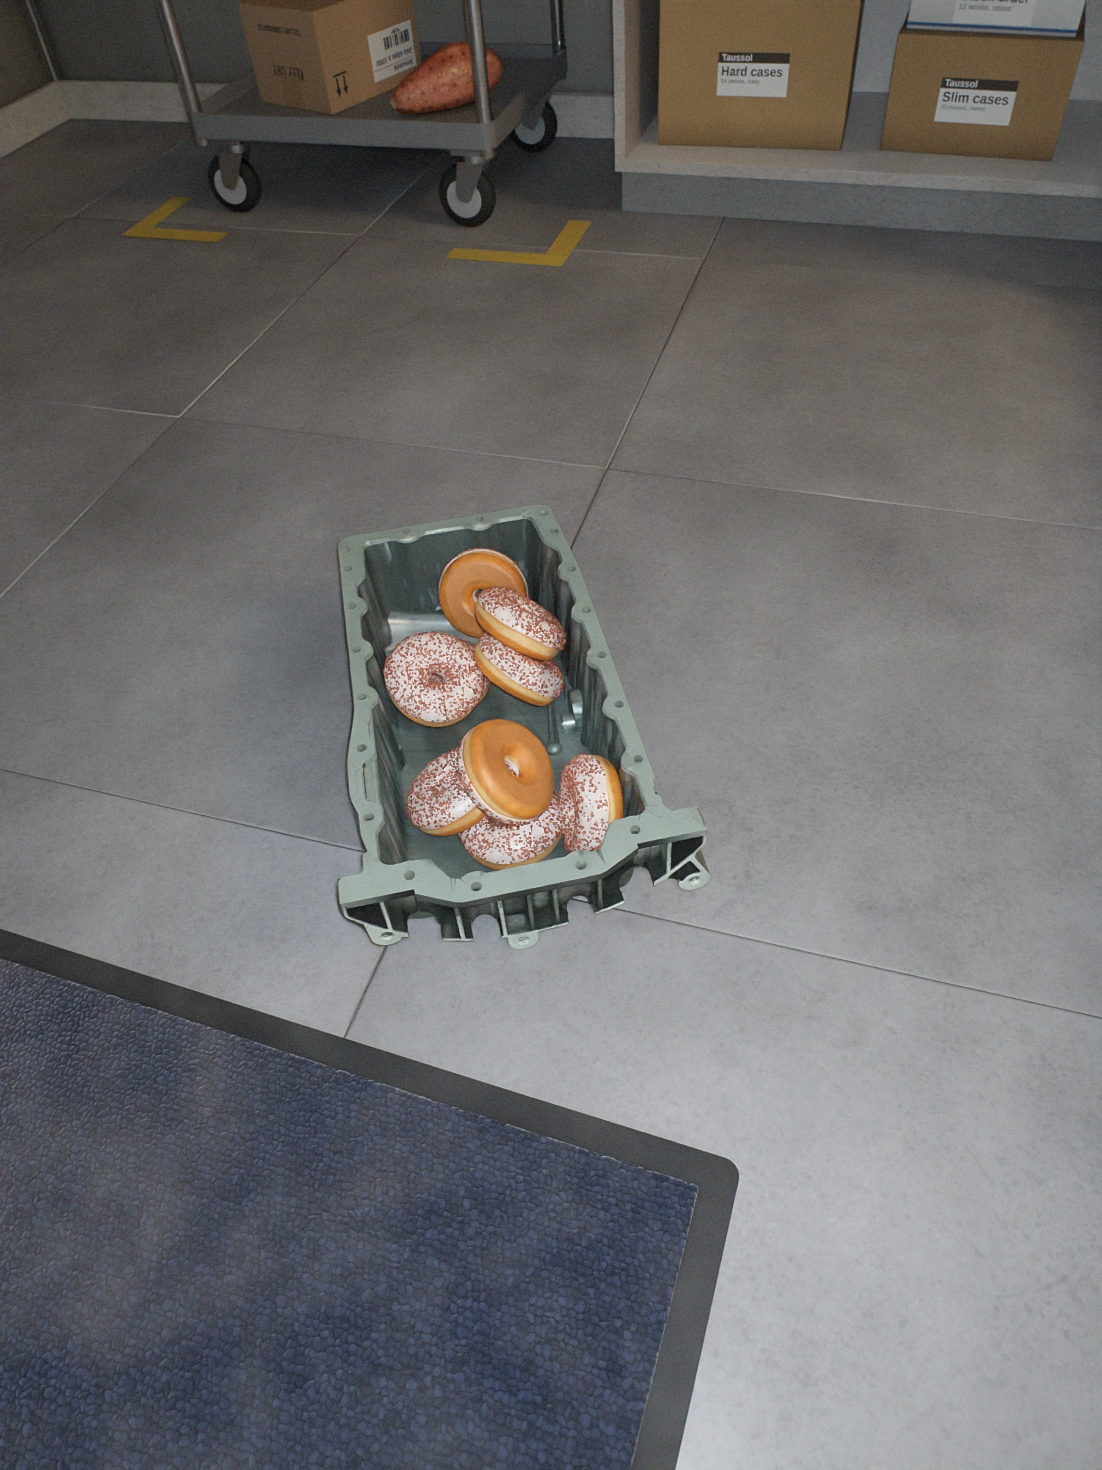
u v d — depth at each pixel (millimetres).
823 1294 622
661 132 1672
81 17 2127
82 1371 610
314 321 1541
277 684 1011
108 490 1262
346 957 799
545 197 1816
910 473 1190
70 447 1336
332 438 1313
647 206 1736
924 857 832
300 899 838
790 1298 621
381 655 953
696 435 1269
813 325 1443
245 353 1485
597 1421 579
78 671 1041
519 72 1827
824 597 1053
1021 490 1156
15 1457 582
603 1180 668
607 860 715
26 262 1761
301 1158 689
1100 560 1067
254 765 941
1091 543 1086
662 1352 604
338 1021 763
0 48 2094
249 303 1594
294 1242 653
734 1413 583
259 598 1103
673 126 1660
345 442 1304
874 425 1262
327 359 1458
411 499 1211
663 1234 644
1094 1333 599
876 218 1644
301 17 1629
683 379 1362
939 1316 610
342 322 1533
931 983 756
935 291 1492
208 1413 592
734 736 932
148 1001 780
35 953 815
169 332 1544
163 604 1106
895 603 1040
